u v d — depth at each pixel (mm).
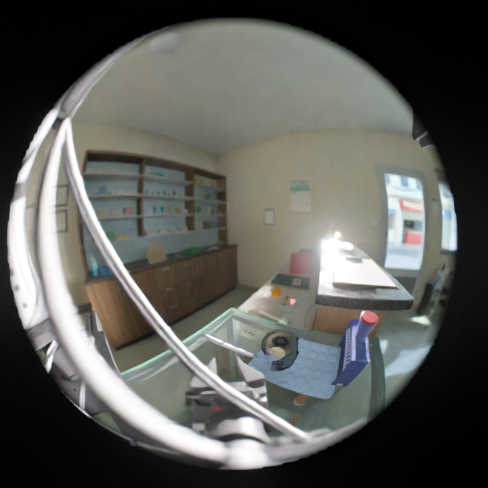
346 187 1301
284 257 2004
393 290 168
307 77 474
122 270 106
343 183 1316
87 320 178
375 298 178
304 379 131
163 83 565
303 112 1046
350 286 262
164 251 1454
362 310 194
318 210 1606
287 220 1901
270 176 1939
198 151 2096
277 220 1995
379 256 1104
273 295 826
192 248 1984
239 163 2221
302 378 135
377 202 1047
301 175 1656
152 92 635
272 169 1897
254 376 102
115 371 93
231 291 2474
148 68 304
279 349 198
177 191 1869
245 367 126
